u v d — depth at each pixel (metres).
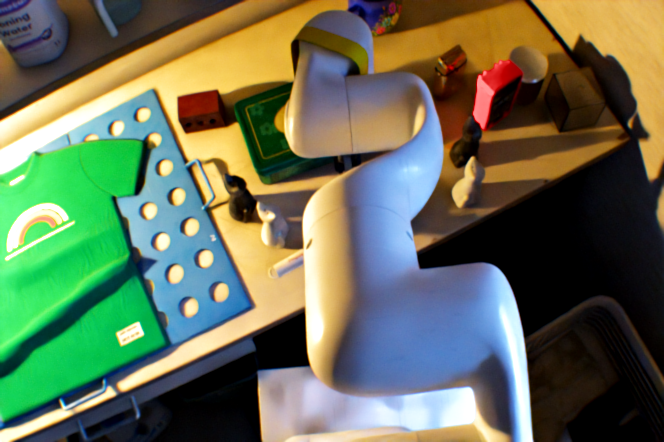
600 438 1.370
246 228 1.079
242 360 1.808
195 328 1.013
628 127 1.122
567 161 1.094
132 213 1.097
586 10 1.078
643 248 1.245
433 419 0.988
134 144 1.145
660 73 0.960
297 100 0.604
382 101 0.596
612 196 1.286
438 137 0.561
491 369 0.404
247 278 1.045
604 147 1.101
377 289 0.419
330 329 0.412
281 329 1.842
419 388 0.417
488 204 1.071
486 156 1.106
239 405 1.762
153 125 1.164
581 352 1.459
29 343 0.998
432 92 1.161
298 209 1.087
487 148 1.112
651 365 1.280
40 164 1.144
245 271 1.050
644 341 1.390
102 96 1.203
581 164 1.091
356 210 0.474
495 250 1.896
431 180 0.550
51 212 1.102
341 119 0.597
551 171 1.088
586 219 1.443
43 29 0.738
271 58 1.210
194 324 1.015
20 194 1.121
